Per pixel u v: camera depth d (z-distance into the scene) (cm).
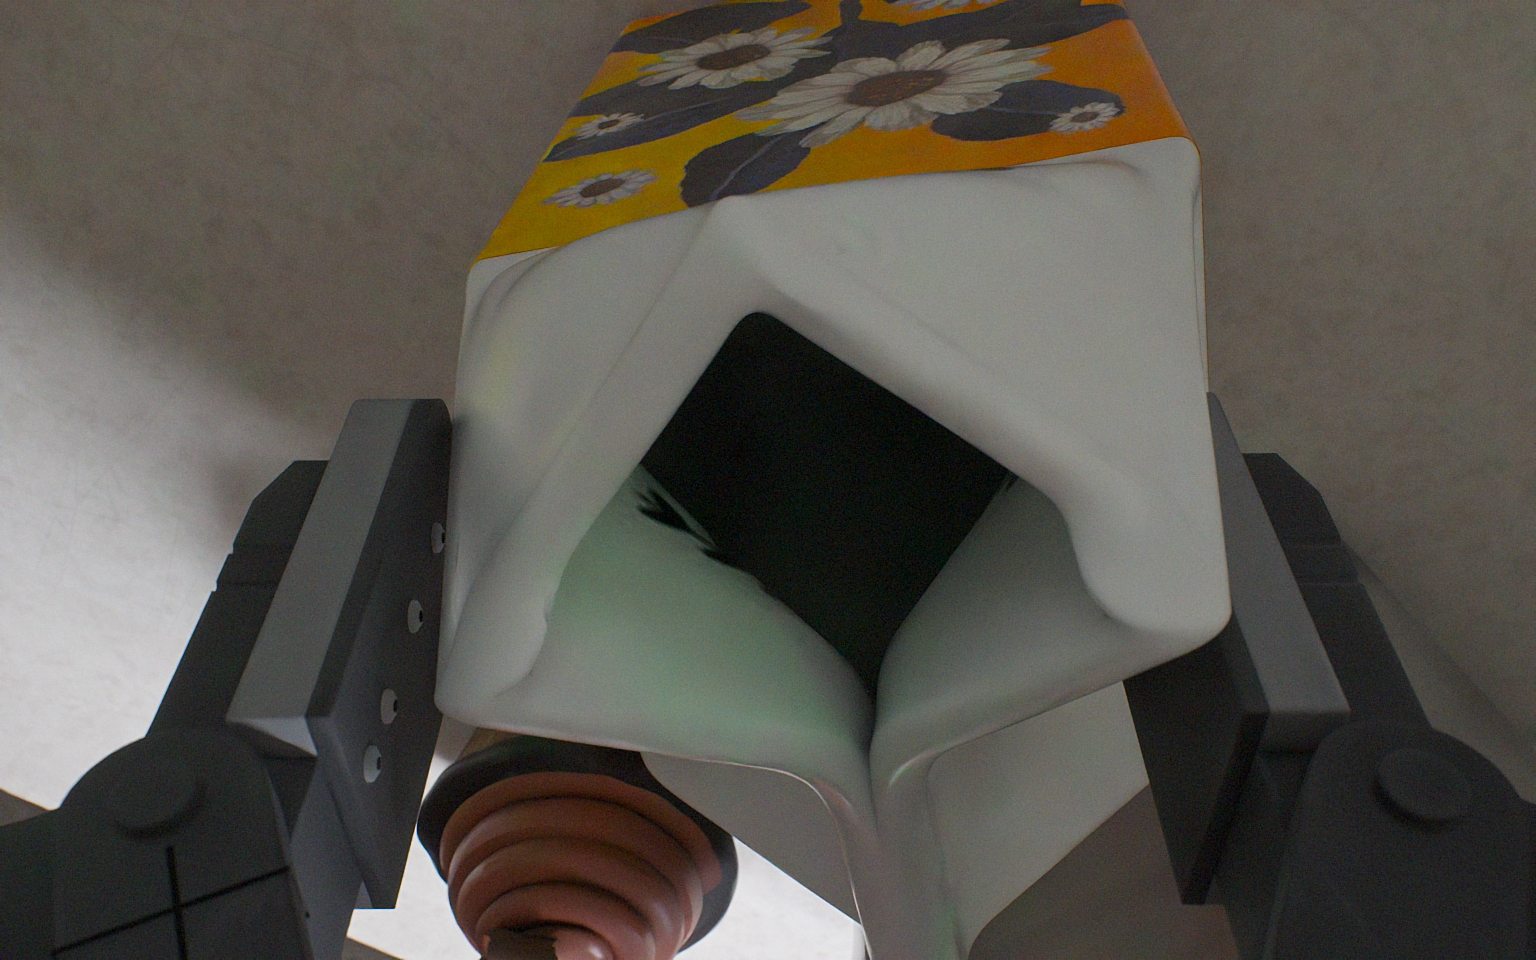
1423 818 7.7
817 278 8.9
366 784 9.4
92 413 26.3
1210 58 20.9
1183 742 9.9
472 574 10.6
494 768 25.6
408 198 23.2
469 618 10.3
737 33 18.9
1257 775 8.9
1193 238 11.2
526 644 10.0
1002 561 11.0
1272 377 23.8
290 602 9.4
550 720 10.0
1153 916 19.9
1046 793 14.2
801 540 20.1
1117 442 9.5
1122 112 13.0
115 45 22.2
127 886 7.6
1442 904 7.4
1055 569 10.2
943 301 9.3
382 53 21.9
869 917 12.5
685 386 9.5
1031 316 9.6
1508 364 23.3
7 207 24.0
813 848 14.5
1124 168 11.2
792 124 15.0
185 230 23.9
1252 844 9.0
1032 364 9.5
